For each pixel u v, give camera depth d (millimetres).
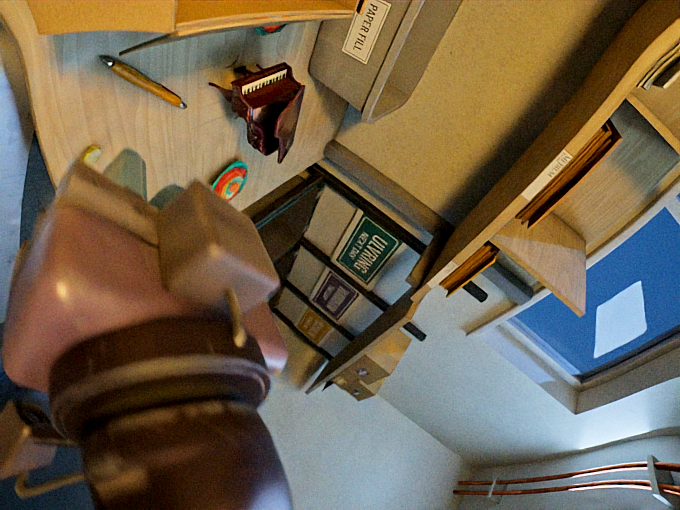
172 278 80
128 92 286
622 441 821
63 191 69
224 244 82
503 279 753
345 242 1087
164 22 133
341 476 1377
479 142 671
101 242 69
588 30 405
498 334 1033
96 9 115
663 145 397
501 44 527
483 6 500
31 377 59
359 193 965
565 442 1014
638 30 268
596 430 881
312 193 1015
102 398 59
